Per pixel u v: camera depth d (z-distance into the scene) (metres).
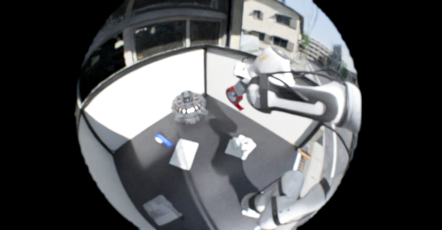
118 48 3.656
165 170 0.554
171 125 0.844
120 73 0.418
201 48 0.862
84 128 0.166
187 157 0.649
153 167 0.551
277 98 0.204
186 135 0.784
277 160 0.636
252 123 0.909
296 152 0.667
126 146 0.614
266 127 0.875
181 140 0.745
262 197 0.289
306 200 0.100
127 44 0.586
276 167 0.595
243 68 0.372
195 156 0.661
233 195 0.469
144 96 0.669
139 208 0.264
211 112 0.989
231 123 0.901
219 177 0.561
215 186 0.514
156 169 0.545
